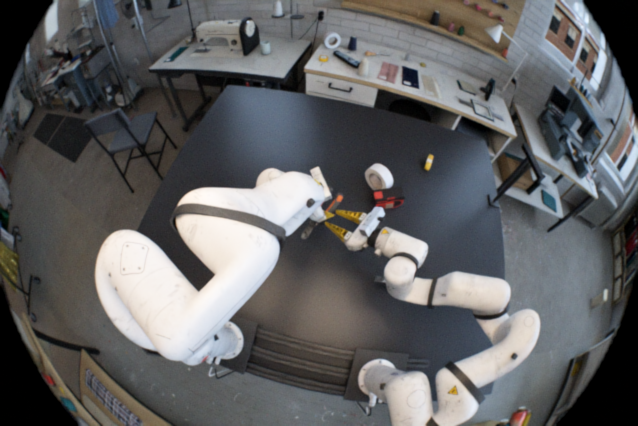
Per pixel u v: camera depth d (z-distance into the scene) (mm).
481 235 916
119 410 679
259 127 1160
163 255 249
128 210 1699
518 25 964
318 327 738
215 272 257
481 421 940
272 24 1644
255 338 708
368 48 1518
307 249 871
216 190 298
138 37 1878
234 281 229
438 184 1036
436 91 1300
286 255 857
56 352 843
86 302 1251
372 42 1579
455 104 1258
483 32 1138
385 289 807
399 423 339
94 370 813
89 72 1755
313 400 1146
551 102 1026
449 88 1342
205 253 255
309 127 1169
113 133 2157
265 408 1099
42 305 1046
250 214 272
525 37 1004
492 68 1359
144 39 1432
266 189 414
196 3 1525
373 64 1401
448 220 948
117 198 1748
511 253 1635
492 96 1374
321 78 1372
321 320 750
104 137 2130
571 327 1182
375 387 491
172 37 1872
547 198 1610
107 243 217
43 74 2263
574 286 1409
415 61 1478
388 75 1340
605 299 944
